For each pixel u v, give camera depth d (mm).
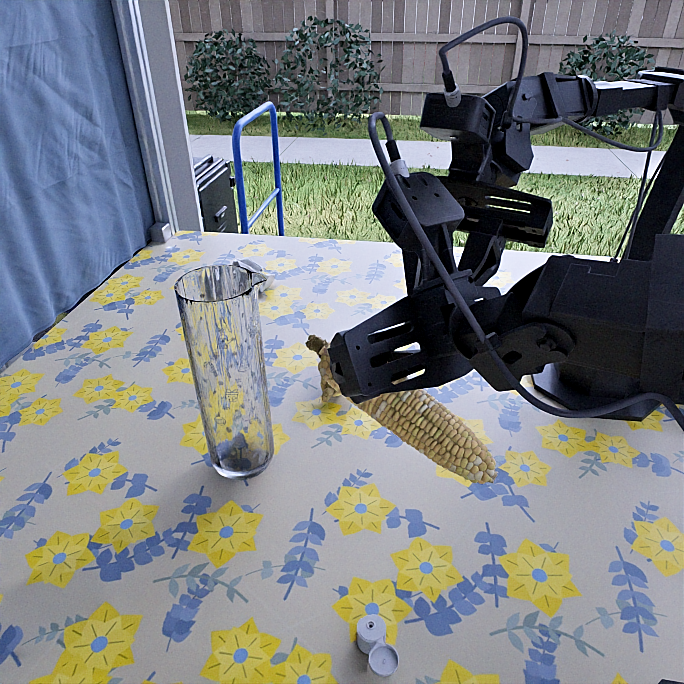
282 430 762
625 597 548
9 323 895
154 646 510
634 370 264
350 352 334
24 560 588
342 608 542
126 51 1121
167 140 1621
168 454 723
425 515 638
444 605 544
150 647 510
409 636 518
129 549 600
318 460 713
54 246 989
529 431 756
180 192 1711
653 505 646
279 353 920
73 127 1014
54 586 562
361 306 1052
